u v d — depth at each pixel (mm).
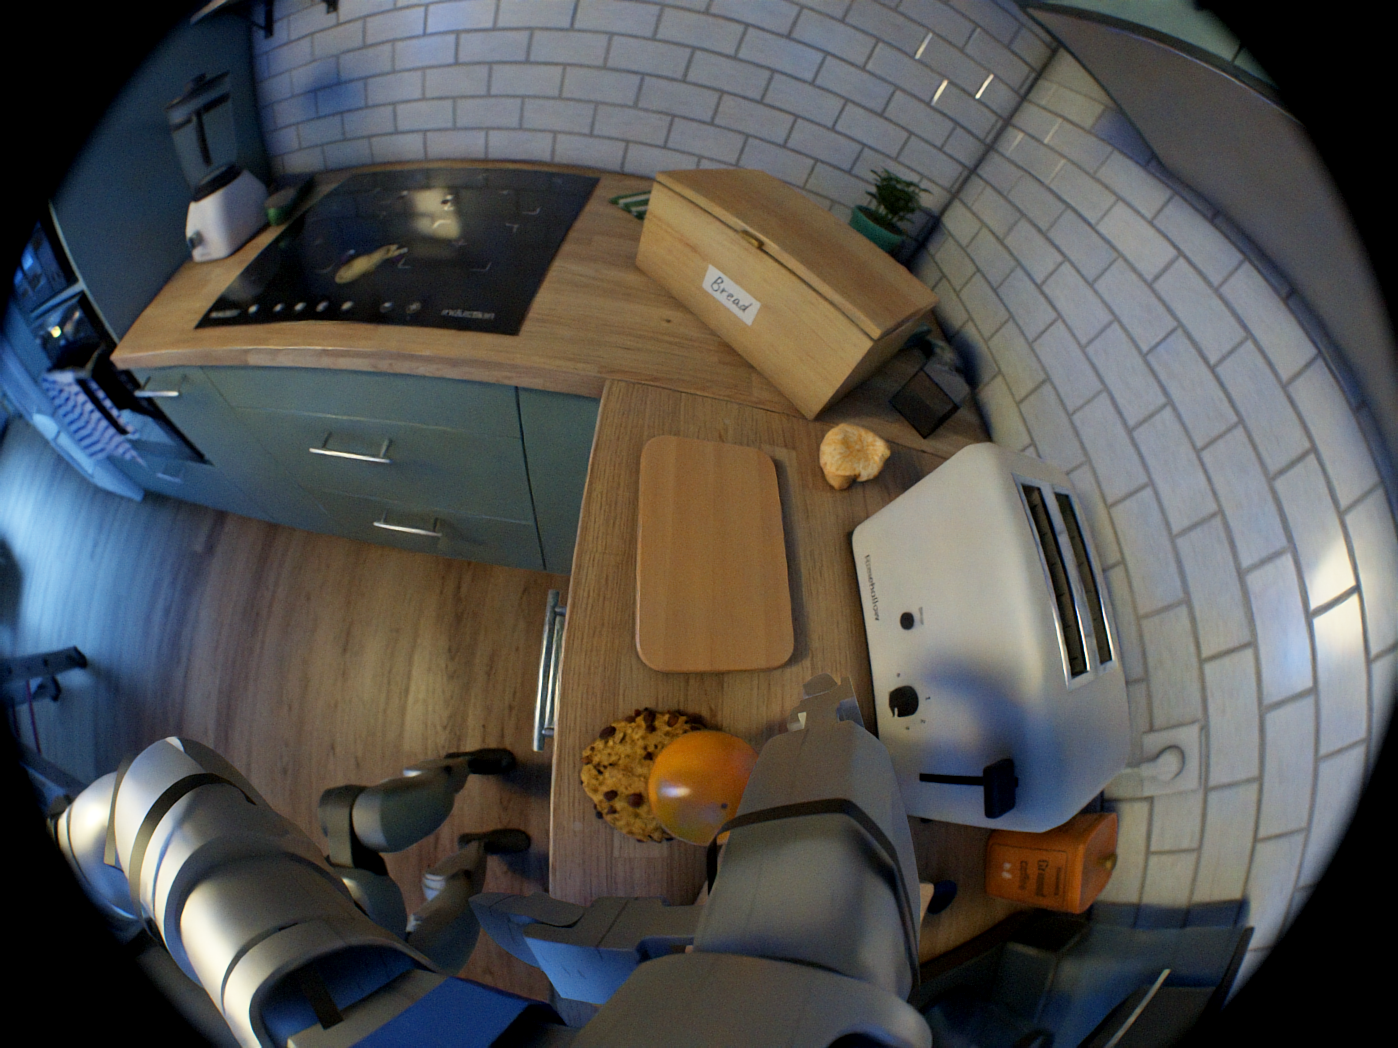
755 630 341
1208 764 161
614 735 277
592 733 282
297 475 638
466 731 948
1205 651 212
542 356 418
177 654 635
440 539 923
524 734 994
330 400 450
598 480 374
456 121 514
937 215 700
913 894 71
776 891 57
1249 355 160
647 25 392
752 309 444
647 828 252
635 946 62
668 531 358
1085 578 252
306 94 309
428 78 405
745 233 377
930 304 430
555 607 417
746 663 326
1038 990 133
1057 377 463
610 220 578
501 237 490
